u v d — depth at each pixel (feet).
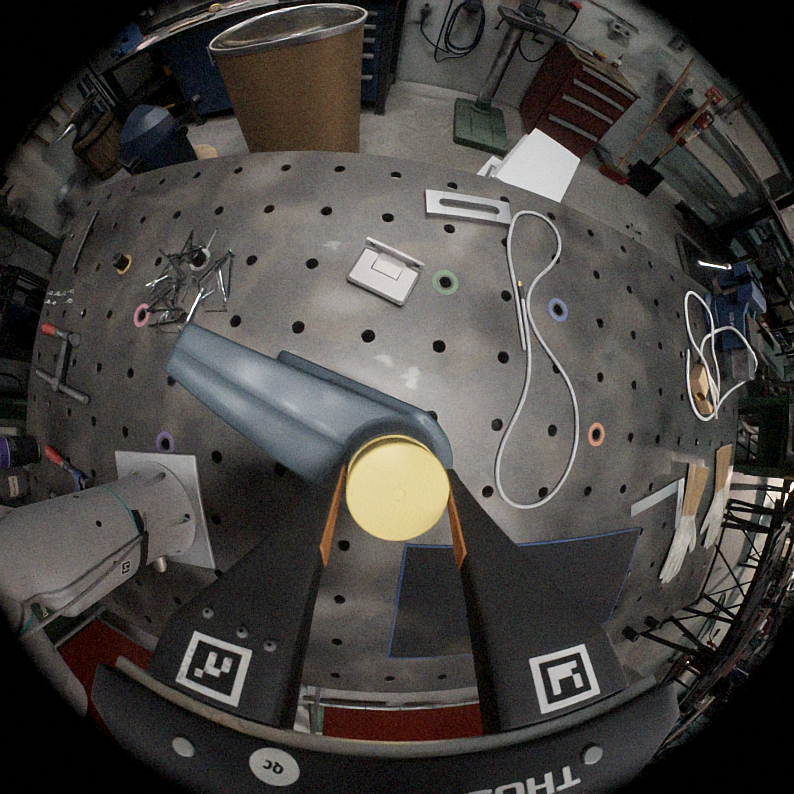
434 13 2.495
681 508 1.502
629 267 1.601
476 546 0.316
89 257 1.188
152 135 1.221
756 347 1.248
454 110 4.661
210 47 1.199
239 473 1.263
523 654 0.177
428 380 1.387
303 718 3.500
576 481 1.445
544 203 1.546
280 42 1.308
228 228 1.324
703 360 1.509
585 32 1.885
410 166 1.460
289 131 2.712
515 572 0.275
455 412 1.392
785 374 6.550
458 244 1.451
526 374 1.444
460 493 0.416
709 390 1.529
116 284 1.220
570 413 1.462
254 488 1.267
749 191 2.957
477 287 1.445
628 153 4.164
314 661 1.217
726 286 1.471
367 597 1.287
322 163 1.404
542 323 1.475
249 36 1.259
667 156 4.208
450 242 1.447
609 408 1.497
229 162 1.343
